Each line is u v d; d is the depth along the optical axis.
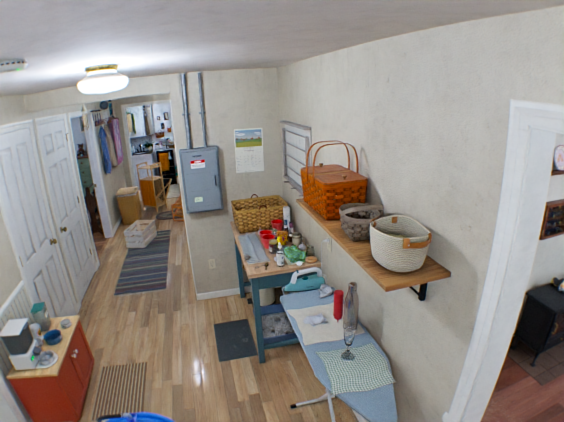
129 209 6.107
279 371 2.782
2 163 2.348
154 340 3.178
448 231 1.226
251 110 3.338
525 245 0.944
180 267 4.587
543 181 0.884
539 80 0.756
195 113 3.216
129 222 6.194
